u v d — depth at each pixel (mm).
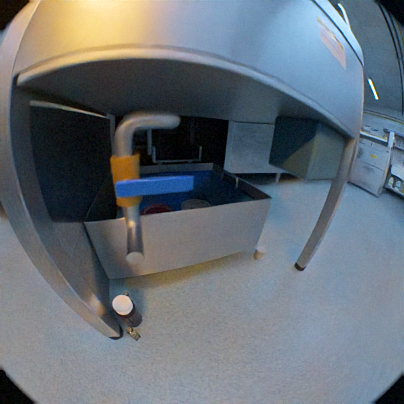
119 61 78
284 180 1575
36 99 99
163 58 85
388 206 1268
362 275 401
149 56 80
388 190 2466
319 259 529
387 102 1608
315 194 1275
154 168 717
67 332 198
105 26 50
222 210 398
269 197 475
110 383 128
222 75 122
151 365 202
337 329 242
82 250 241
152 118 145
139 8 50
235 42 93
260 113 337
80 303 154
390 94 1221
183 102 297
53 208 159
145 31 66
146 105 327
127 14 50
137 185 149
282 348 241
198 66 103
